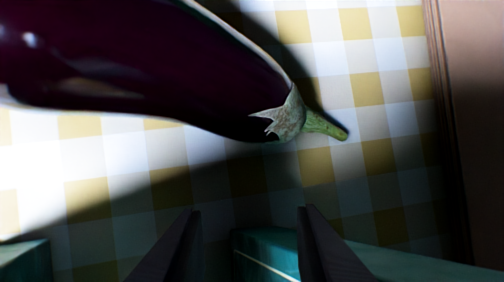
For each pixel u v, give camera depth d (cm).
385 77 31.5
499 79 31.7
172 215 26.3
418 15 32.9
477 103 30.9
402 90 31.7
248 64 22.3
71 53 17.1
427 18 32.4
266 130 23.9
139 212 25.8
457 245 30.5
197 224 9.2
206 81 20.9
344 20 31.2
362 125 30.5
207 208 26.9
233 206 27.3
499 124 31.1
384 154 30.6
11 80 16.9
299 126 25.9
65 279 24.3
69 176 25.1
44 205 24.5
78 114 20.0
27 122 24.9
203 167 27.2
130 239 25.5
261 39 29.3
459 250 30.4
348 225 29.2
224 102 22.0
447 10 31.3
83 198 25.1
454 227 30.7
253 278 21.8
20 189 24.3
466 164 30.0
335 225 28.9
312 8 30.7
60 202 24.8
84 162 25.4
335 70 30.5
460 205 30.2
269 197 28.0
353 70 30.9
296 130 25.9
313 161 29.1
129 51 18.3
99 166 25.6
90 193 25.3
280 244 18.3
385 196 30.2
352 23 31.3
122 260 25.2
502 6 32.7
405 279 10.5
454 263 12.3
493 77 31.6
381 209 30.0
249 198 27.7
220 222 27.0
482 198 29.9
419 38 32.7
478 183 30.0
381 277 11.0
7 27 16.0
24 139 24.7
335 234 8.0
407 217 30.4
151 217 26.0
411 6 32.9
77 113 19.8
